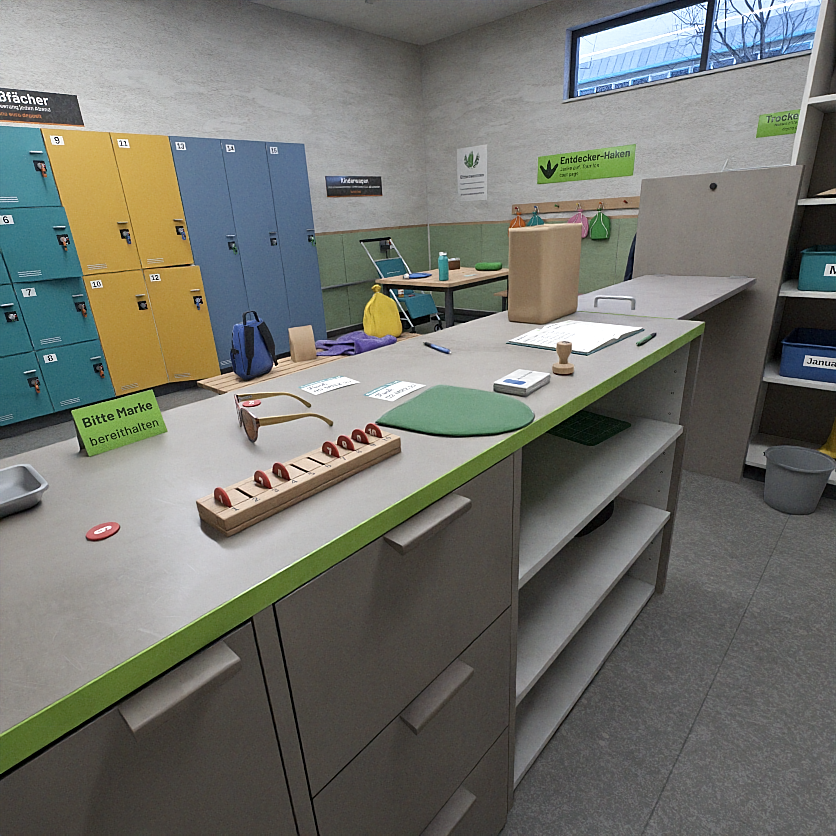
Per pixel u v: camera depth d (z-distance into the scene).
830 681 1.405
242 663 0.494
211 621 0.459
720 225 2.130
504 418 0.814
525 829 1.113
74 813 0.404
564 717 1.323
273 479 0.633
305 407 0.942
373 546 0.597
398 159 6.026
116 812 0.431
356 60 5.338
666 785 1.180
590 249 5.301
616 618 1.605
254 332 2.774
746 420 2.286
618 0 4.483
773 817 1.107
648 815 1.124
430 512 0.647
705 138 4.365
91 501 0.657
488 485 0.755
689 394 1.467
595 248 5.263
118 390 3.874
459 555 0.738
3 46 3.394
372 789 0.704
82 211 3.471
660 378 1.508
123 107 3.950
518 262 1.468
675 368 1.471
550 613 1.241
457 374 1.079
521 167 5.537
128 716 0.403
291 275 4.736
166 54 4.082
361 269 5.969
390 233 6.173
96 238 3.563
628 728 1.312
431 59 5.867
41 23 3.506
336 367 1.184
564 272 1.516
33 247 3.289
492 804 1.030
